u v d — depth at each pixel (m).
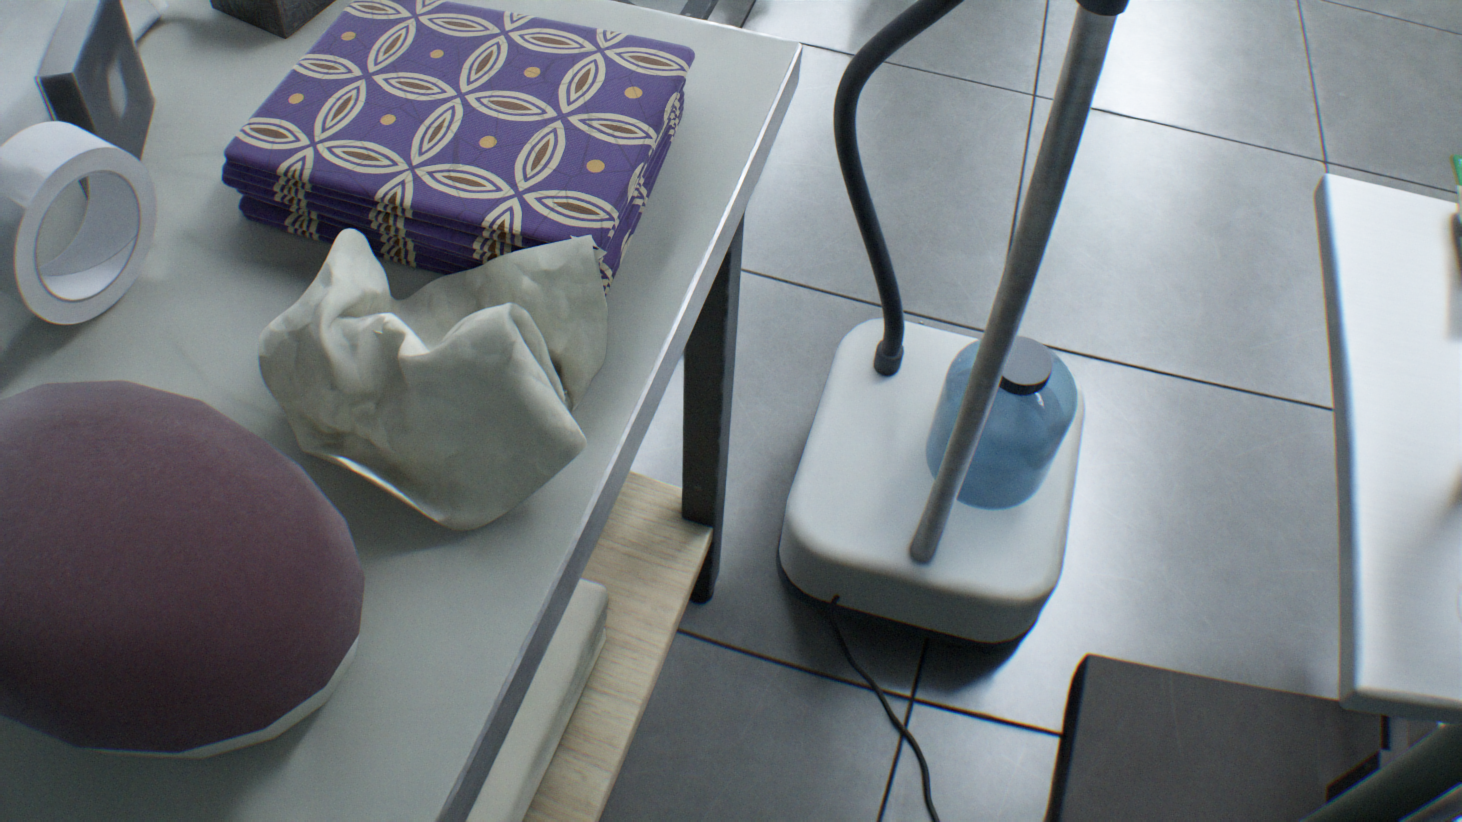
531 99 0.666
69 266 0.605
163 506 0.401
